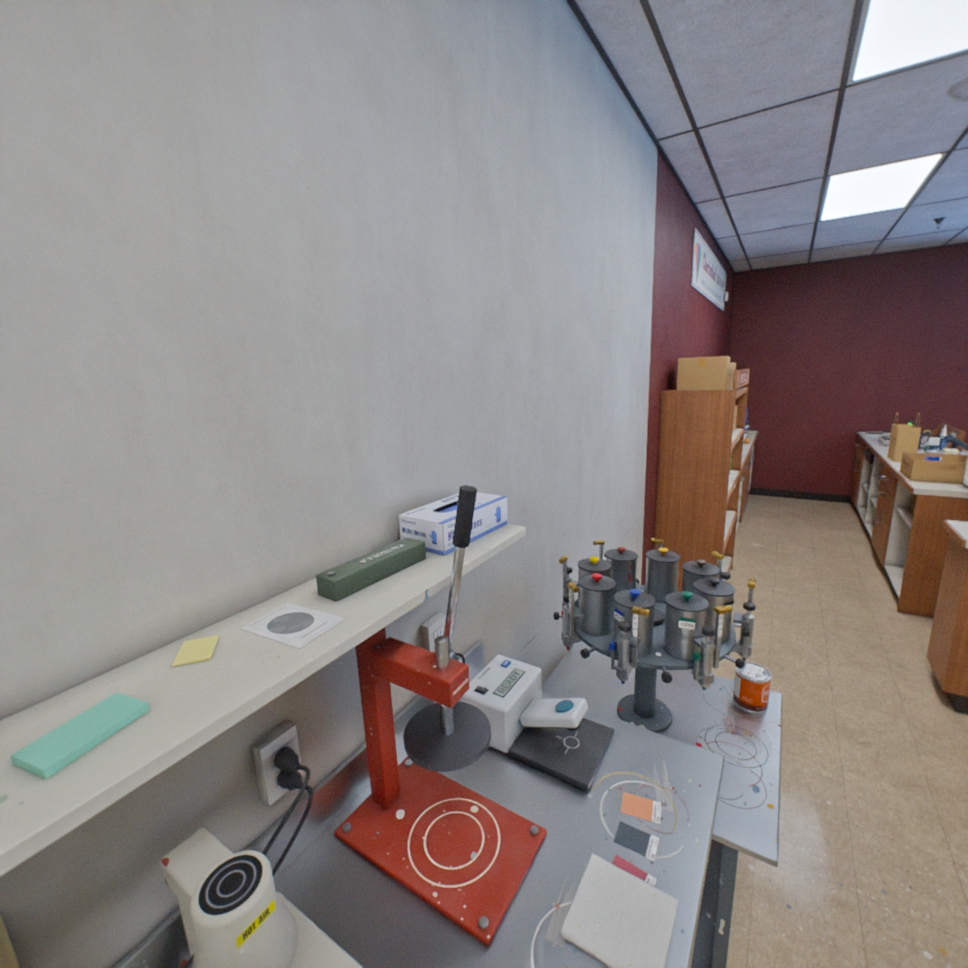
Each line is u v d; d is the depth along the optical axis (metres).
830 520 5.370
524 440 1.550
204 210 0.662
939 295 5.168
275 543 0.804
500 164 1.289
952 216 4.043
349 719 0.987
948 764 2.085
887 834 1.788
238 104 0.689
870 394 5.659
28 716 0.530
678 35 1.719
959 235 4.687
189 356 0.663
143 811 0.662
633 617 1.305
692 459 3.158
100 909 0.627
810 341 5.868
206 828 0.743
